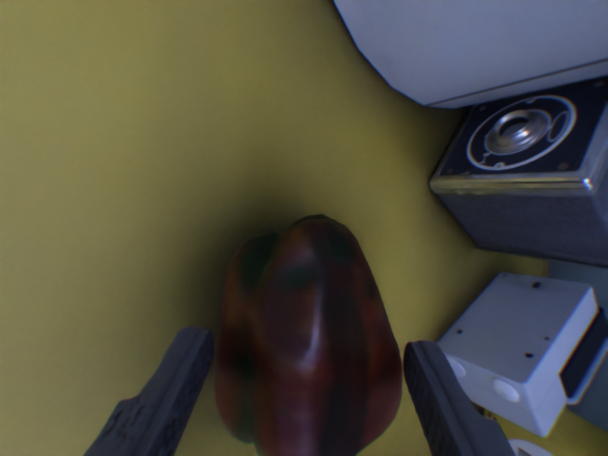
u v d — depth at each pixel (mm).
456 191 207
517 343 211
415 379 112
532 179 166
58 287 120
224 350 120
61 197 118
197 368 109
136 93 127
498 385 198
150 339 138
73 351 124
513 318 230
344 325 105
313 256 111
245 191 154
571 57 137
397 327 218
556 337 202
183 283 143
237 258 124
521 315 229
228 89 146
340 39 175
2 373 113
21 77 110
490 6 127
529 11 122
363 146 189
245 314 113
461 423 87
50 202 116
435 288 236
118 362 132
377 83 191
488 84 170
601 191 156
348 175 185
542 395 194
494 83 168
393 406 119
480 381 216
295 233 115
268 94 156
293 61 161
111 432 79
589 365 218
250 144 153
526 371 192
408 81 184
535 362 194
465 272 253
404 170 209
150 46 129
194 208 143
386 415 116
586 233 176
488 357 211
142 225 132
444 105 212
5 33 107
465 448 81
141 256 133
